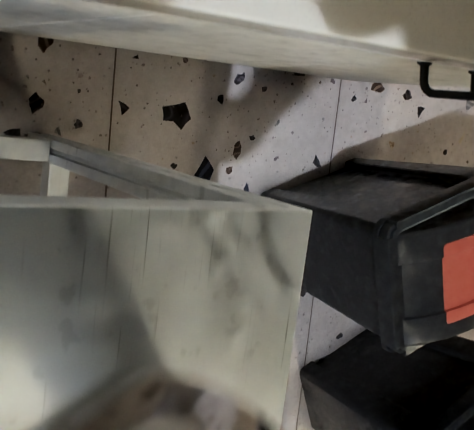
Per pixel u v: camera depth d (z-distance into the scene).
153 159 1.373
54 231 0.495
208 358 0.603
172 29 0.710
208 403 0.080
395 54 0.482
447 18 0.460
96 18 0.686
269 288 0.629
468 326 1.267
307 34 0.408
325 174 1.660
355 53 0.772
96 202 0.540
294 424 1.775
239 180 1.510
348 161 1.684
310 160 1.622
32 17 0.741
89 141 1.285
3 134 1.189
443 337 1.252
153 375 0.089
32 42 1.186
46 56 1.205
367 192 1.461
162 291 0.560
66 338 0.518
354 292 1.326
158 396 0.077
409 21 0.439
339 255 1.334
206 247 0.577
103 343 0.537
